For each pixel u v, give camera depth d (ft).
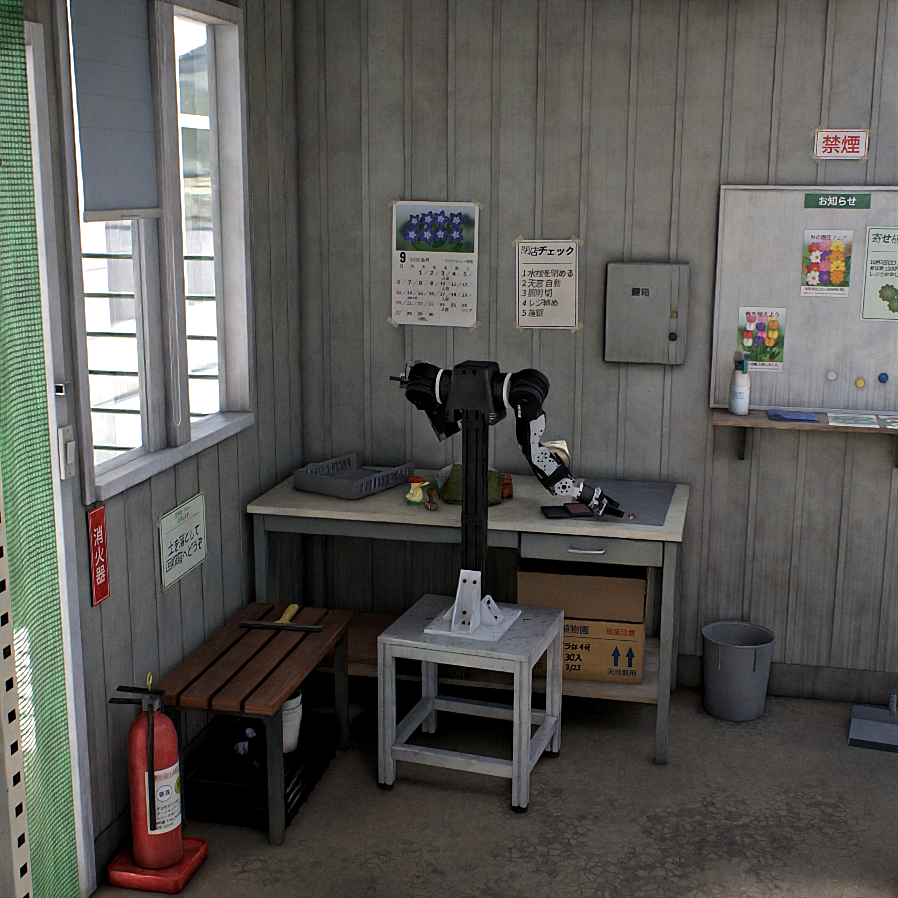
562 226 13.606
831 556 13.722
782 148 12.946
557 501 13.064
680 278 13.150
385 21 13.558
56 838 9.259
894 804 11.725
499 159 13.602
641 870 10.582
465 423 11.502
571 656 12.985
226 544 12.670
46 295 9.058
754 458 13.667
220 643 11.812
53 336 9.153
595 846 10.956
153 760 10.053
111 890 10.237
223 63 12.253
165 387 11.179
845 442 13.432
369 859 10.725
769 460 13.649
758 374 13.424
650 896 10.200
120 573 10.458
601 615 12.813
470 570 11.793
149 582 11.000
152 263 10.804
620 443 13.957
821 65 12.698
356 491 13.030
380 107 13.766
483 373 11.248
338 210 14.115
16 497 8.407
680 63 12.977
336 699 12.641
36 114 8.784
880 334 13.065
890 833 11.205
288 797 11.115
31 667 8.730
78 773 9.871
